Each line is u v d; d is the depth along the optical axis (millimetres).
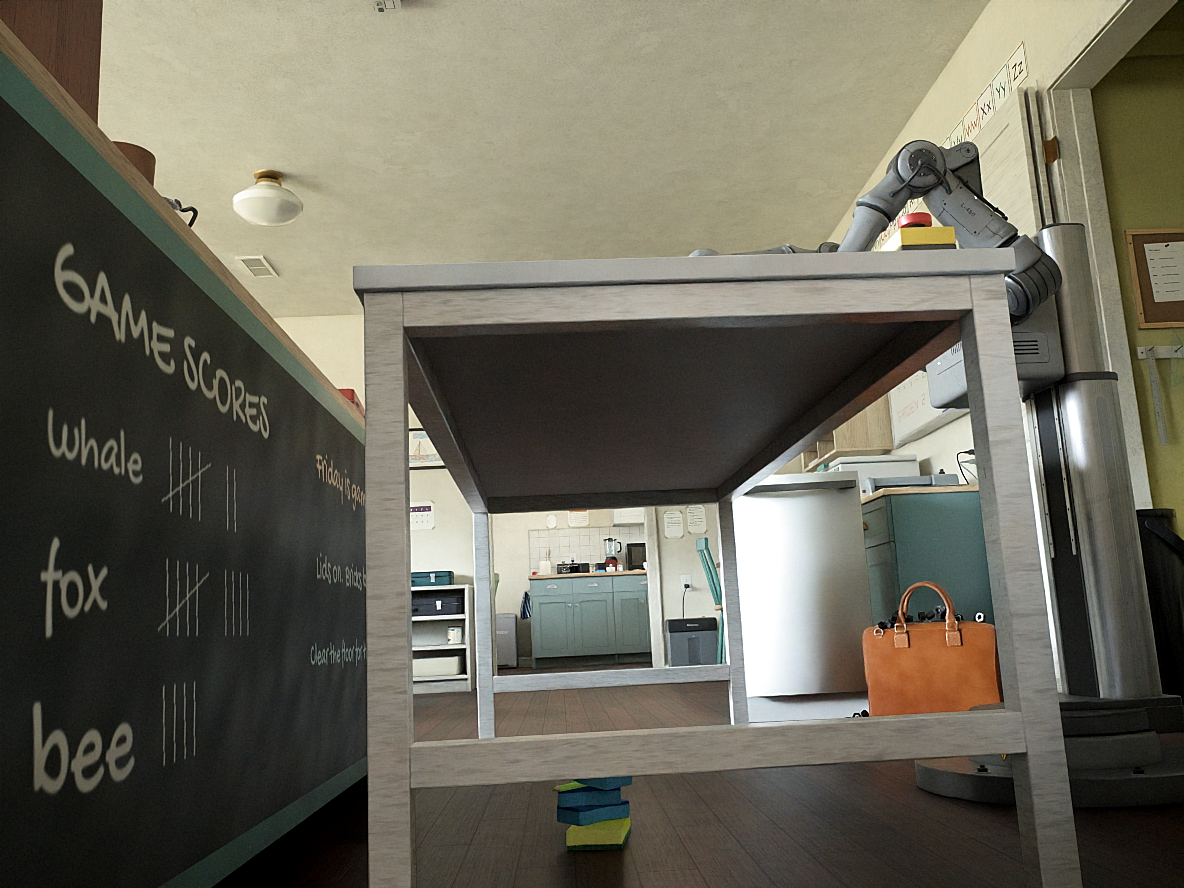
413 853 1023
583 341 1334
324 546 1644
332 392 1783
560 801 1594
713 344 1379
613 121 4597
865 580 3382
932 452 4606
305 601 1506
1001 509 1095
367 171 4964
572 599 10091
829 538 3414
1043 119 3436
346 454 1850
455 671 6356
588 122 4595
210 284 1139
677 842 1557
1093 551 1914
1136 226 3345
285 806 1353
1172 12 3496
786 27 3938
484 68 4117
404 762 1015
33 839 712
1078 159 3362
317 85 4180
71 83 918
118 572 869
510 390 1580
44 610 741
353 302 6858
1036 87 3465
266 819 1266
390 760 1015
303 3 3642
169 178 4934
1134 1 2927
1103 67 3277
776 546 3420
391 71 4105
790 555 3412
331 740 1636
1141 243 3325
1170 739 2449
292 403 1478
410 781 1013
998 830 1528
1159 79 3447
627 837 1613
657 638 6771
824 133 4811
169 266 1016
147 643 923
